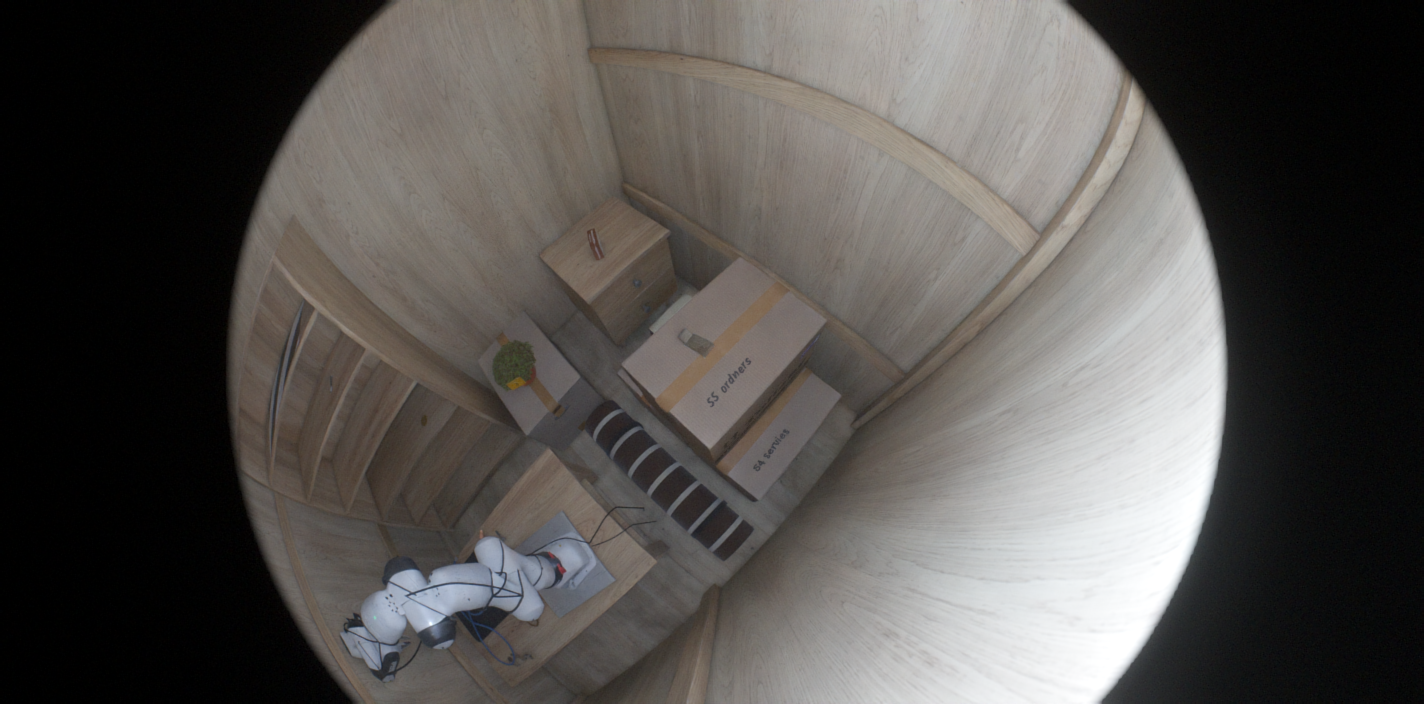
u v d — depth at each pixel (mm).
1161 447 64
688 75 723
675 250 1712
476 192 915
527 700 803
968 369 631
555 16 573
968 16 200
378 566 706
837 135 651
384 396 798
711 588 1307
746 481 1196
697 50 644
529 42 603
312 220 313
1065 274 340
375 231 618
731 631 695
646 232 1338
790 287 1258
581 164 1227
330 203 364
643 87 881
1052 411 251
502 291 1332
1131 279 148
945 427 562
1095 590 69
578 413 1489
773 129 757
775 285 1048
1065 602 90
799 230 1011
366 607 239
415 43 245
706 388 937
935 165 521
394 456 965
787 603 586
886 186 674
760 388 936
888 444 876
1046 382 292
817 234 970
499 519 1059
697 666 524
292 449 402
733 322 1004
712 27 551
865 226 817
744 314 1013
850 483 949
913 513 442
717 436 892
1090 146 207
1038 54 155
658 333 996
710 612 936
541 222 1276
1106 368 174
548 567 853
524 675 805
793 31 466
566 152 1122
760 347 977
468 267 1095
